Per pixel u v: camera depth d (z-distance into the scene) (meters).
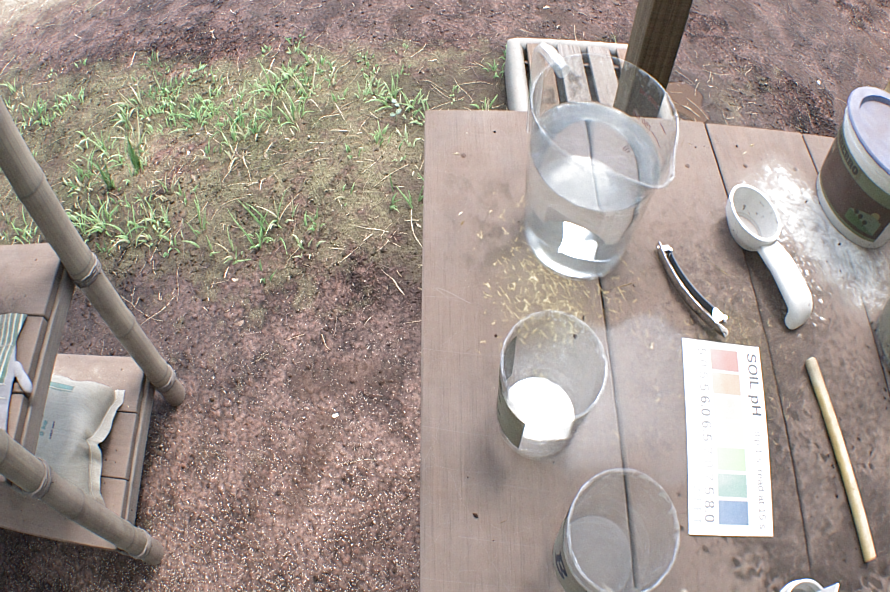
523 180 0.579
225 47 1.898
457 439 0.457
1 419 0.735
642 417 0.467
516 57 1.699
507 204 0.565
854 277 0.536
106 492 1.078
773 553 0.411
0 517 1.024
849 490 0.425
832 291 0.528
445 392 0.475
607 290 0.523
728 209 0.540
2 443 0.648
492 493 0.438
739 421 0.463
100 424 1.105
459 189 0.572
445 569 0.410
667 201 0.573
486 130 0.610
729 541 0.418
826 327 0.508
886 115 0.515
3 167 0.688
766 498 0.431
